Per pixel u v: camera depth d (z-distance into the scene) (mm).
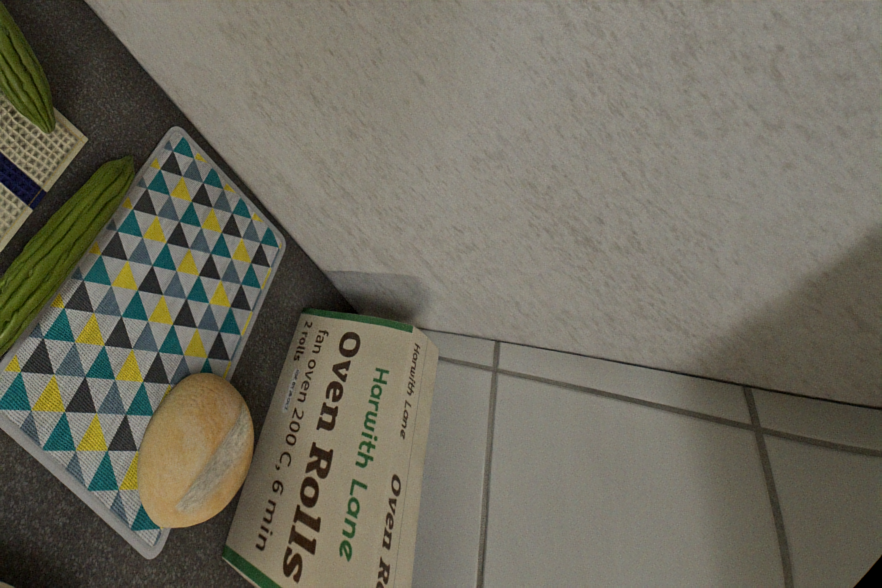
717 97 242
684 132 258
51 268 339
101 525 338
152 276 414
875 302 259
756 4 214
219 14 389
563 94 280
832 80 217
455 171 353
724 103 241
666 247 301
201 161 483
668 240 298
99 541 335
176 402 368
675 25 233
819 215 249
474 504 363
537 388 391
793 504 282
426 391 386
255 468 404
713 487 304
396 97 344
